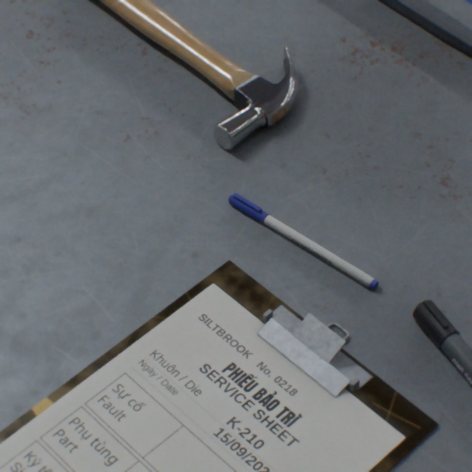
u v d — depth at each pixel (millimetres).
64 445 935
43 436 941
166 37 1210
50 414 954
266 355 985
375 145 1137
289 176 1115
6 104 1187
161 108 1176
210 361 982
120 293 1034
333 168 1120
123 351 991
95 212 1093
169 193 1105
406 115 1162
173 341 996
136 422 947
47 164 1133
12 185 1117
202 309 1016
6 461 927
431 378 971
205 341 995
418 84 1189
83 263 1056
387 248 1058
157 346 993
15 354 996
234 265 1046
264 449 929
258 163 1126
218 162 1128
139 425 946
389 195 1097
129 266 1053
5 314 1023
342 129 1152
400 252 1055
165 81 1201
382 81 1193
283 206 1092
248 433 939
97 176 1121
